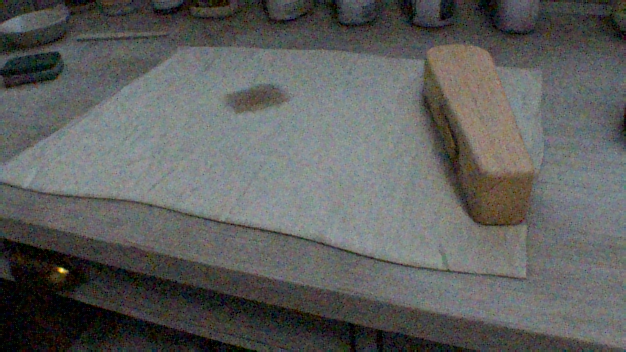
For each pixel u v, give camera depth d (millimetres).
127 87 613
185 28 790
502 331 297
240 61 655
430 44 661
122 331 1018
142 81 625
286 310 427
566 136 456
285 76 606
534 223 364
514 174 336
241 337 475
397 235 362
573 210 372
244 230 381
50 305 1250
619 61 583
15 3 1085
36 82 656
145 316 513
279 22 778
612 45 623
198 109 550
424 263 338
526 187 341
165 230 387
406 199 396
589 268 324
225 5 806
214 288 369
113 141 506
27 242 427
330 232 370
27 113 579
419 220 374
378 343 420
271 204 402
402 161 440
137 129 523
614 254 332
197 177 442
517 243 346
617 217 362
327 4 838
